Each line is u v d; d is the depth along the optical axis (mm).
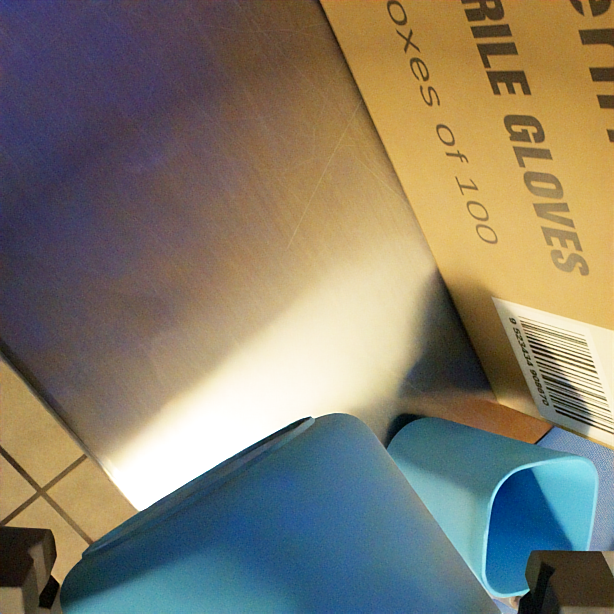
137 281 390
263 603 115
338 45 397
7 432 1243
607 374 407
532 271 397
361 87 403
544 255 382
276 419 449
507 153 355
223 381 427
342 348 453
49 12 337
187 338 410
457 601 129
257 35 378
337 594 117
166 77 366
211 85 376
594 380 419
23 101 343
